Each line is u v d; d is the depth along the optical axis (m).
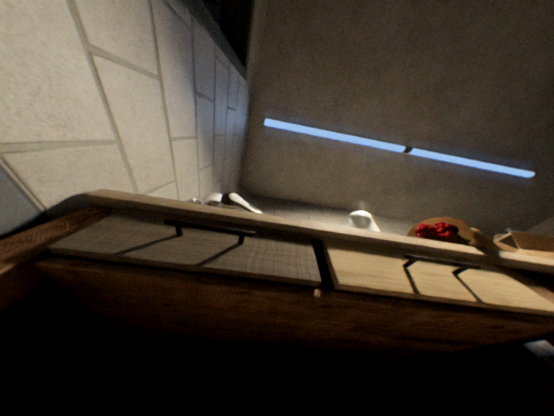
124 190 0.438
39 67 0.239
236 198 0.771
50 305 0.342
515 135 1.599
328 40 1.241
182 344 0.503
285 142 1.736
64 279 0.245
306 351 0.492
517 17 1.131
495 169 1.775
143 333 0.435
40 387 0.370
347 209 2.281
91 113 0.318
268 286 0.249
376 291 0.266
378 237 0.383
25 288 0.220
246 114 1.432
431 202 2.146
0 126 0.221
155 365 0.581
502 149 1.687
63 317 0.375
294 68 1.352
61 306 0.364
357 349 0.447
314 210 2.077
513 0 1.086
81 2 0.263
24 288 0.219
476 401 0.445
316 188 2.084
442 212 2.243
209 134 0.839
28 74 0.232
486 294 0.296
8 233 0.256
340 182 2.014
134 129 0.417
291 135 1.688
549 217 2.220
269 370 0.624
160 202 0.351
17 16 0.210
